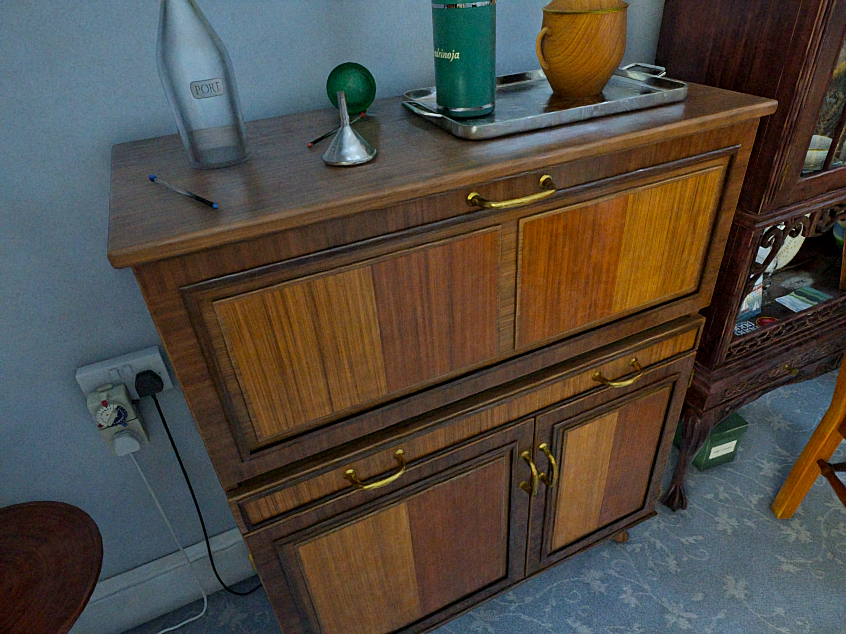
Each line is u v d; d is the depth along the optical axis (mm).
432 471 947
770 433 1825
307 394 744
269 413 732
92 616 1346
